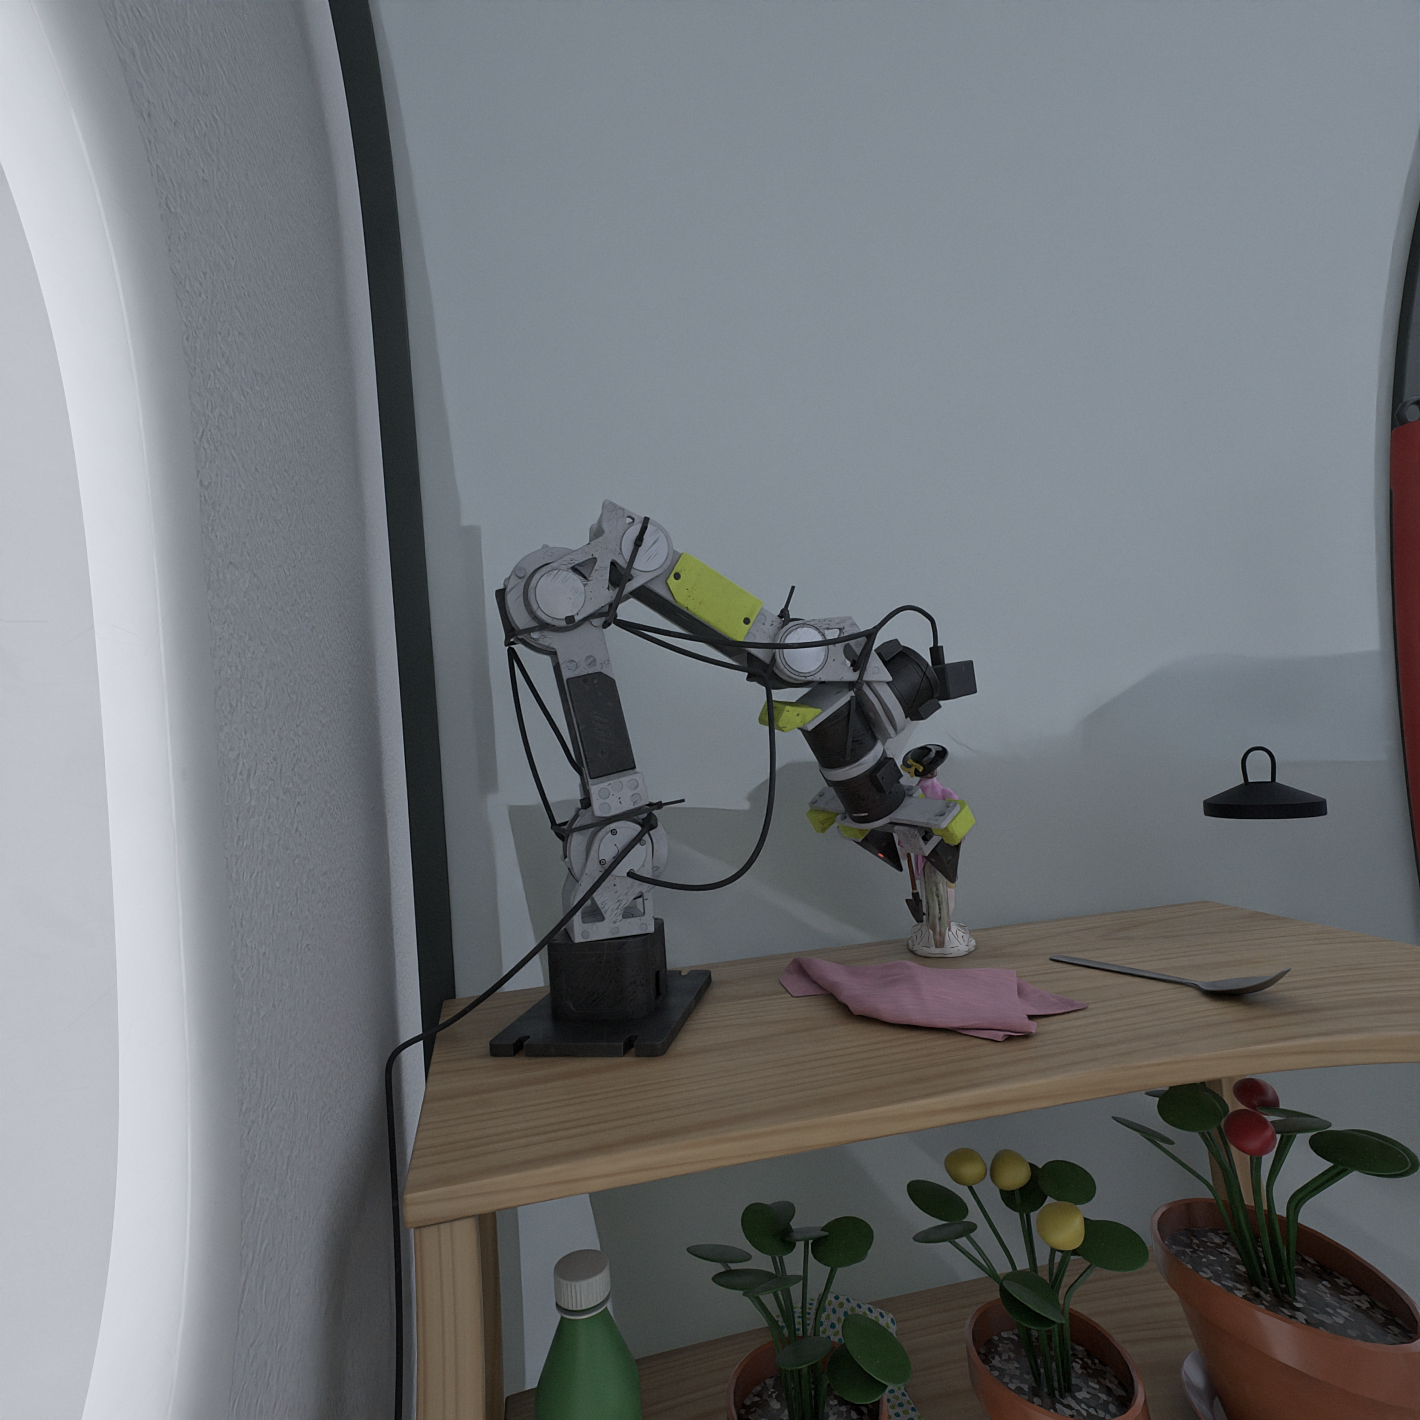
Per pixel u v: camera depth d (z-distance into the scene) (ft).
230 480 1.200
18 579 0.655
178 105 1.222
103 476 0.705
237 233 1.385
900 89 2.982
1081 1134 3.064
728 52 2.847
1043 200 3.100
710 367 2.813
